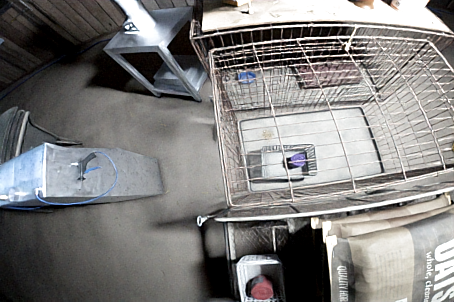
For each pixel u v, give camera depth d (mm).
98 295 1058
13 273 1218
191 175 1245
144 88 1545
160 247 1129
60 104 1741
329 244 421
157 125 1402
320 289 585
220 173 1220
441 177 953
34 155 494
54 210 1348
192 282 1027
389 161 1063
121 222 1221
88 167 676
